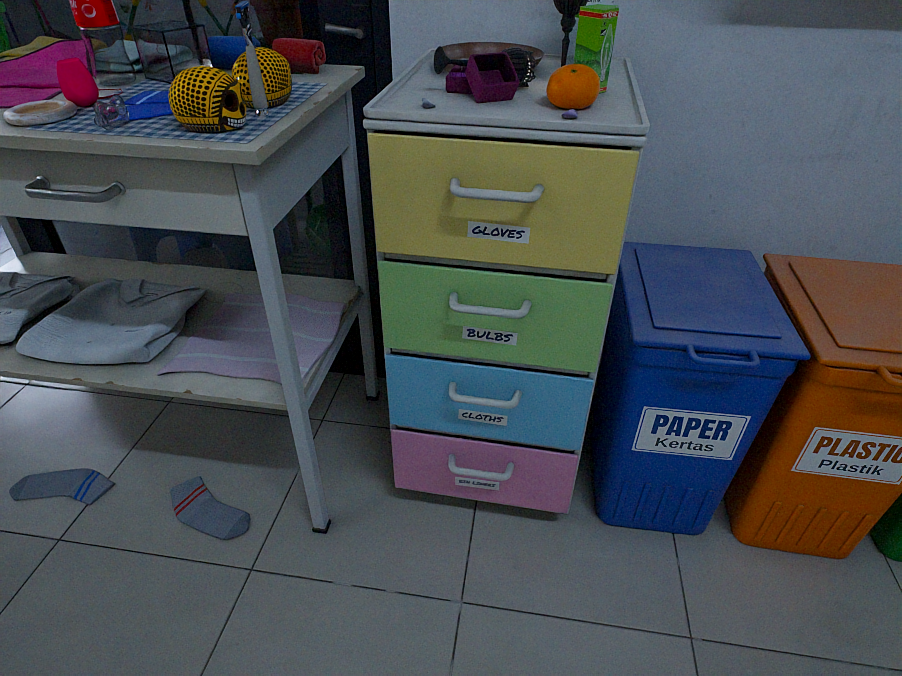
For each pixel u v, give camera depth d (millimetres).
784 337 887
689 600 1052
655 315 922
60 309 1117
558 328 868
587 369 903
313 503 1105
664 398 946
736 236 1199
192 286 1235
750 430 964
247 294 1228
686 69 1034
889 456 938
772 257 1091
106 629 1001
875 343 867
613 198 737
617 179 722
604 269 798
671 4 980
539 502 1109
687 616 1029
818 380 875
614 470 1078
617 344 1052
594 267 799
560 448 1026
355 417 1421
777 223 1170
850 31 963
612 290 824
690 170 1135
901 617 1030
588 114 750
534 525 1177
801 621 1022
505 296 852
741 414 944
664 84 1053
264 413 1430
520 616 1025
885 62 981
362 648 979
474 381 960
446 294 869
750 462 1094
